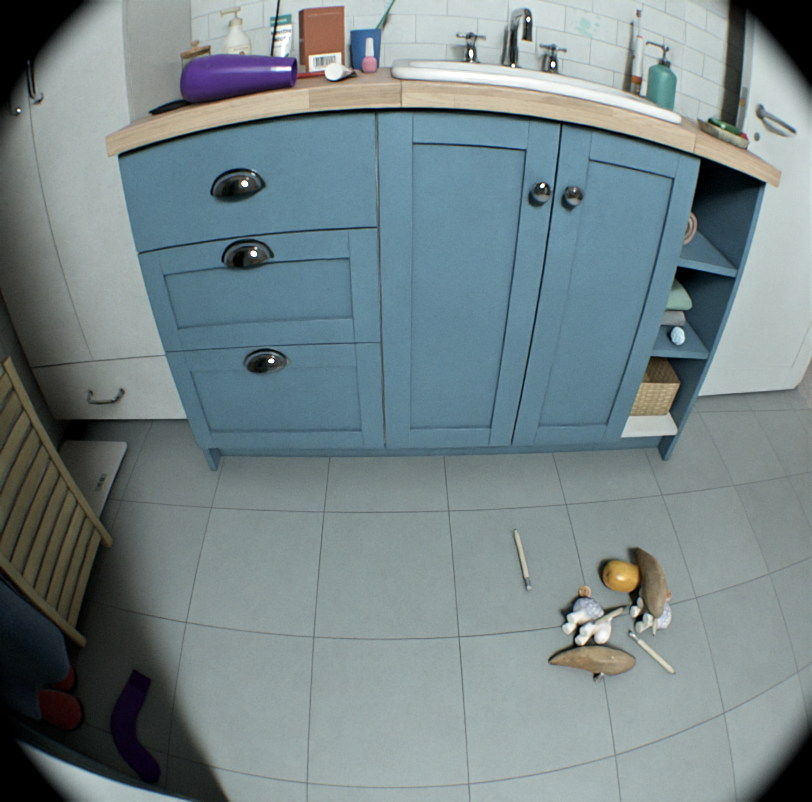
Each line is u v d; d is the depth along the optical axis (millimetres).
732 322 1188
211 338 874
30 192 678
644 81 896
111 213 764
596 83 821
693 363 1030
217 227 725
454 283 830
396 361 930
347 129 635
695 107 916
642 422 1135
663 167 657
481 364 950
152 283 781
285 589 942
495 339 911
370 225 745
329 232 750
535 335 896
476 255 795
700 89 875
